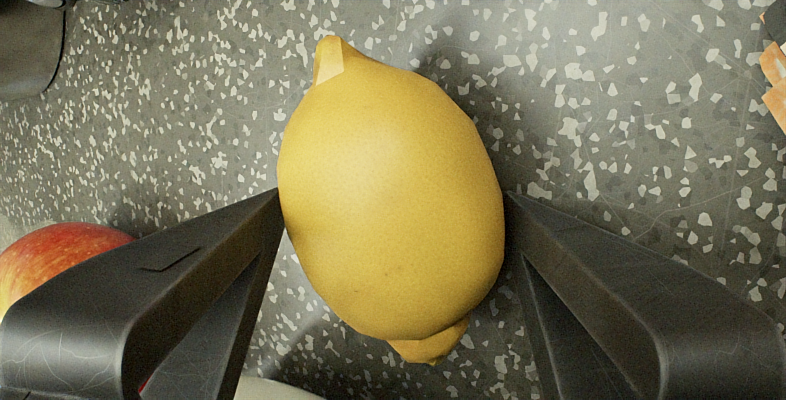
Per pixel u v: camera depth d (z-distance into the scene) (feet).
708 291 0.276
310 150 0.387
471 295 0.413
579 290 0.321
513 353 0.519
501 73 0.468
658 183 0.423
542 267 0.383
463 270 0.397
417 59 0.503
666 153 0.415
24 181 0.932
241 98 0.619
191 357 0.369
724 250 0.407
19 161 0.928
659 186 0.423
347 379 0.631
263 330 0.682
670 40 0.396
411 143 0.377
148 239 0.340
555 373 0.364
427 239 0.379
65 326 0.239
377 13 0.513
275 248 0.462
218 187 0.667
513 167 0.481
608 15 0.414
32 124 0.876
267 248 0.440
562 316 0.393
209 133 0.656
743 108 0.380
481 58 0.474
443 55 0.490
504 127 0.477
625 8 0.407
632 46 0.411
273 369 0.690
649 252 0.331
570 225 0.383
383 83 0.395
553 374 0.365
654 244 0.434
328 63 0.411
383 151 0.373
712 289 0.278
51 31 0.753
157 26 0.665
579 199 0.458
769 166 0.378
